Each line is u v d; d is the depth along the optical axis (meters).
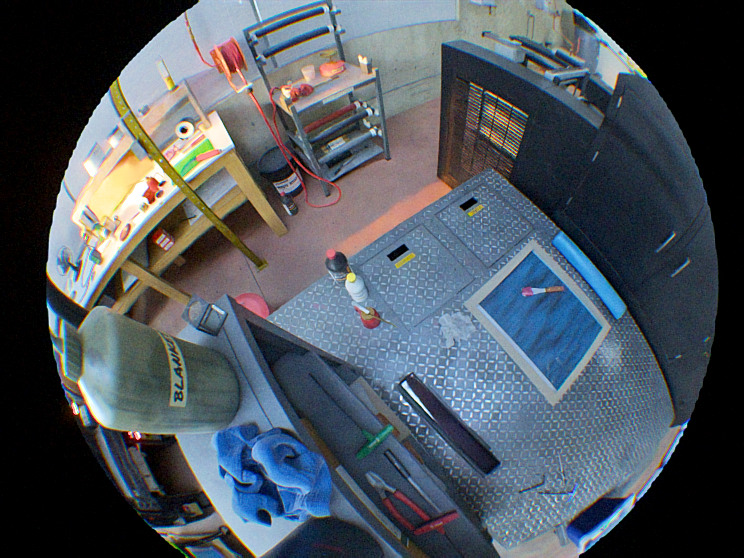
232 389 0.272
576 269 1.119
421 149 2.211
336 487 0.238
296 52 1.410
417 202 1.993
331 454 0.501
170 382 0.179
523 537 0.691
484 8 1.593
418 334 1.117
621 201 0.794
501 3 1.531
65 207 0.739
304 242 1.967
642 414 0.793
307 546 0.151
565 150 0.944
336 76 1.486
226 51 0.921
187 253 2.097
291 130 1.953
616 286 1.054
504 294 1.132
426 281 1.198
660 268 0.725
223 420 0.254
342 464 0.501
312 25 1.271
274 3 0.935
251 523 0.218
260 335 0.419
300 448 0.246
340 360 0.908
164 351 0.188
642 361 0.903
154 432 0.163
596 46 1.780
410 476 0.478
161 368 0.173
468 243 1.245
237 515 0.222
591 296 1.077
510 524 0.741
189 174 1.114
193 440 0.265
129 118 0.585
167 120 1.196
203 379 0.227
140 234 1.115
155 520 0.562
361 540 0.189
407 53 1.873
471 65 1.027
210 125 1.284
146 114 0.898
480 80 1.064
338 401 0.555
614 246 0.956
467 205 1.479
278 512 0.205
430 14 1.567
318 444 0.487
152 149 0.806
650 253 0.757
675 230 0.560
